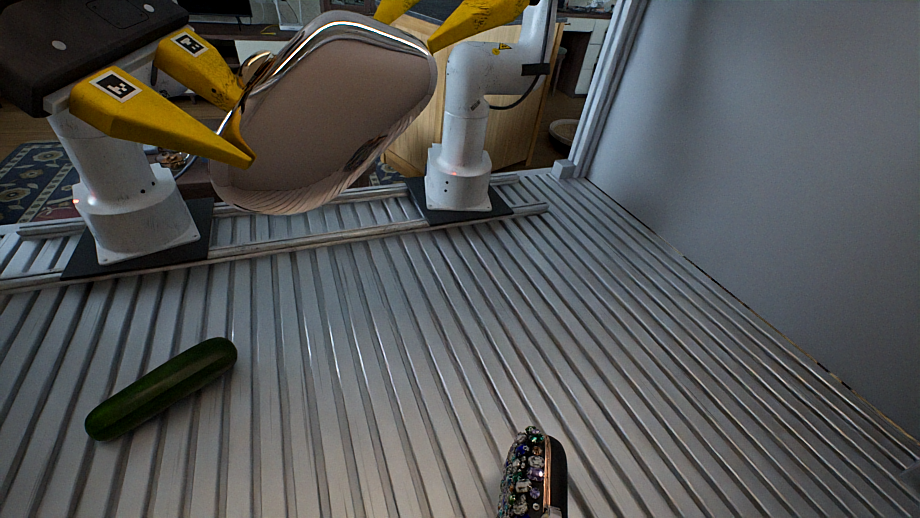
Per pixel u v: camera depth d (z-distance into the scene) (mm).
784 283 602
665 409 493
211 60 292
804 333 588
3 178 2020
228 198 305
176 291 566
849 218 517
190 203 691
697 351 572
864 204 501
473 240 730
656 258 748
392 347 527
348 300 585
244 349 503
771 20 561
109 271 550
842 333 545
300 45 254
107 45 238
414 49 265
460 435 455
